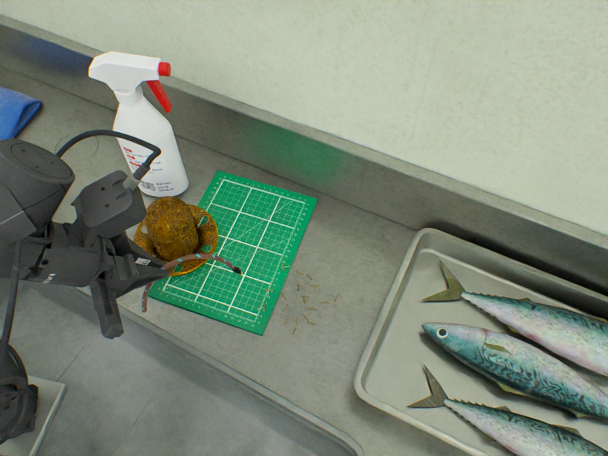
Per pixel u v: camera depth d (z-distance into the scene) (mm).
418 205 714
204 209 782
